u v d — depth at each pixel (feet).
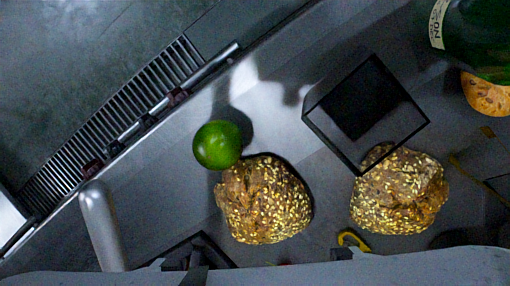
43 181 4.537
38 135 4.199
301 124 1.146
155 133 1.186
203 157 0.999
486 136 1.128
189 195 1.282
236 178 1.148
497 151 1.148
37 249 1.472
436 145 1.152
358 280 0.340
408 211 1.091
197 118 1.155
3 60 3.786
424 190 1.092
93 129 4.143
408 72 1.058
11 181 4.549
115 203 1.320
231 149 1.018
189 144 1.196
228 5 3.471
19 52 3.739
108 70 3.801
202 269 0.364
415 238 1.312
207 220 1.325
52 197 4.643
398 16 0.992
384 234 1.310
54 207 4.782
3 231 4.500
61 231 1.407
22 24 3.594
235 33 3.585
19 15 3.548
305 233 1.325
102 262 0.639
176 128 1.174
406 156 1.120
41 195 4.667
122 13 3.532
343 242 1.303
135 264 1.450
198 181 1.255
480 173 1.186
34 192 4.599
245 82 1.098
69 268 1.502
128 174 1.261
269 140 1.175
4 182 4.570
